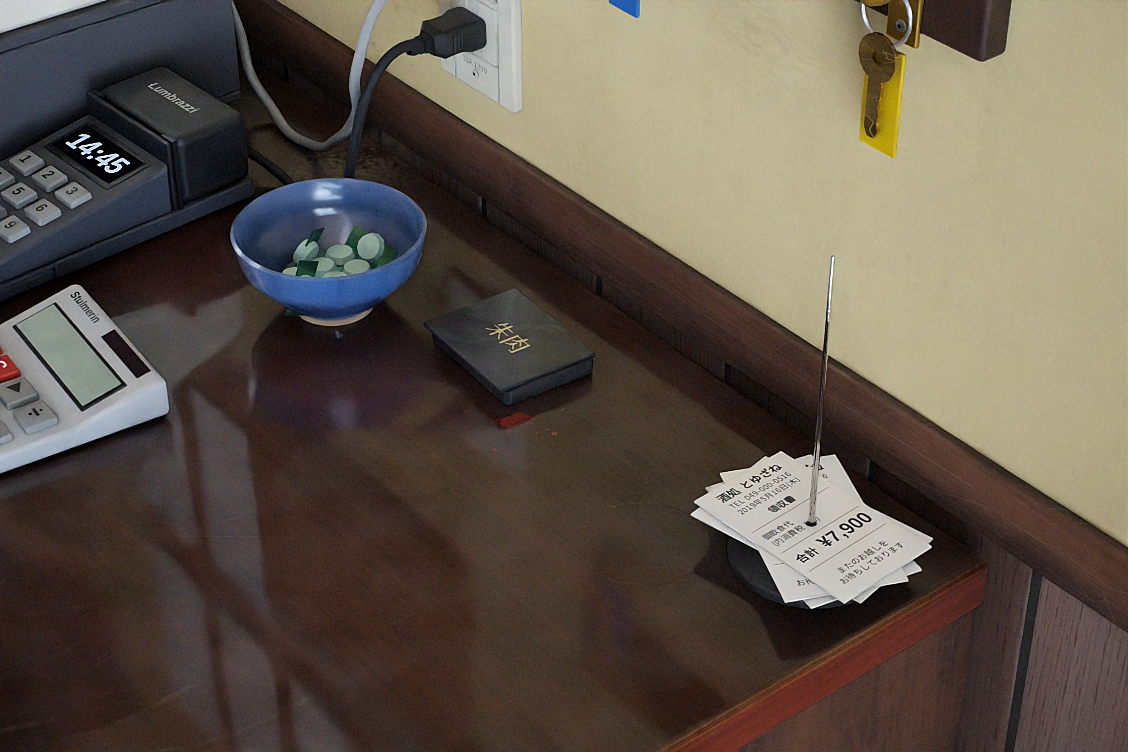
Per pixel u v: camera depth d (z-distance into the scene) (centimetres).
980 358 101.2
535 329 116.6
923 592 101.5
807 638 99.0
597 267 122.6
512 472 108.8
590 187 121.5
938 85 96.8
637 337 118.3
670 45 111.1
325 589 101.8
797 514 103.1
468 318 117.4
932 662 105.4
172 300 121.2
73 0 128.1
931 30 93.4
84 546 104.3
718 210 113.0
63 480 108.4
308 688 96.5
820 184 105.7
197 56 134.9
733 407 113.1
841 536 101.8
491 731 94.3
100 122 128.4
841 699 101.7
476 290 122.0
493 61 123.1
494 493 107.5
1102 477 97.7
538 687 96.5
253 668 97.5
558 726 94.6
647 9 111.5
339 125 137.1
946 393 104.0
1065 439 98.7
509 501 107.0
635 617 100.2
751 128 108.4
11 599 101.2
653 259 118.0
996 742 111.0
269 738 94.0
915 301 103.4
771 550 101.0
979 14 90.9
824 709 101.1
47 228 121.0
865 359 107.9
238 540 104.6
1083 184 92.1
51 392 111.9
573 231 123.2
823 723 101.6
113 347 113.4
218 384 114.8
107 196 122.7
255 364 116.3
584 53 117.3
